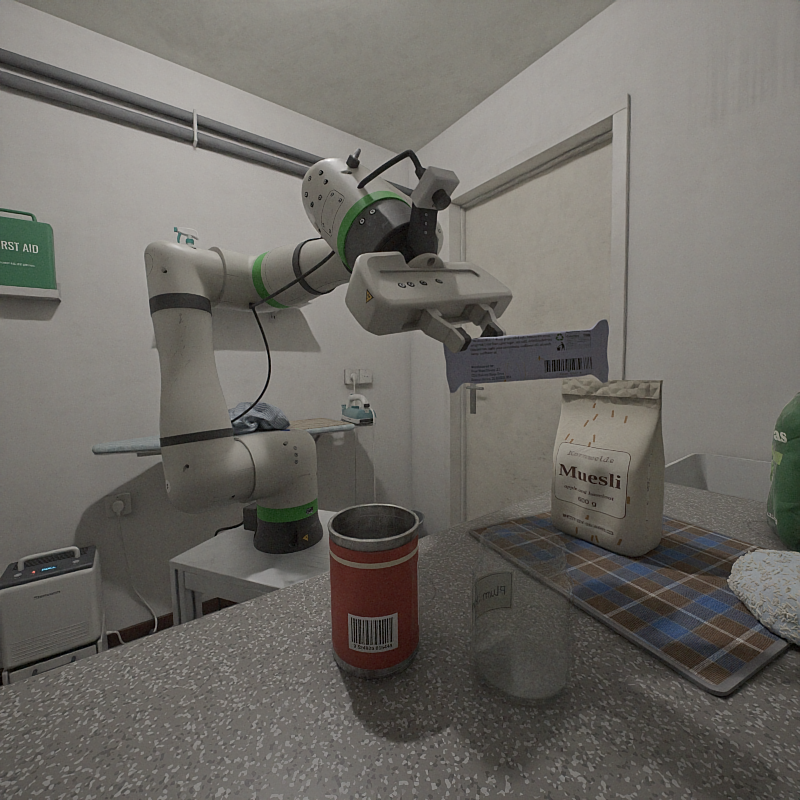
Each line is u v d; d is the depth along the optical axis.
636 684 0.265
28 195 1.293
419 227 0.378
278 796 0.197
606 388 0.479
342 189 0.421
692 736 0.225
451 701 0.255
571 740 0.225
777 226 1.000
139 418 1.526
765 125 1.005
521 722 0.238
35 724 0.237
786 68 0.964
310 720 0.242
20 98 1.266
